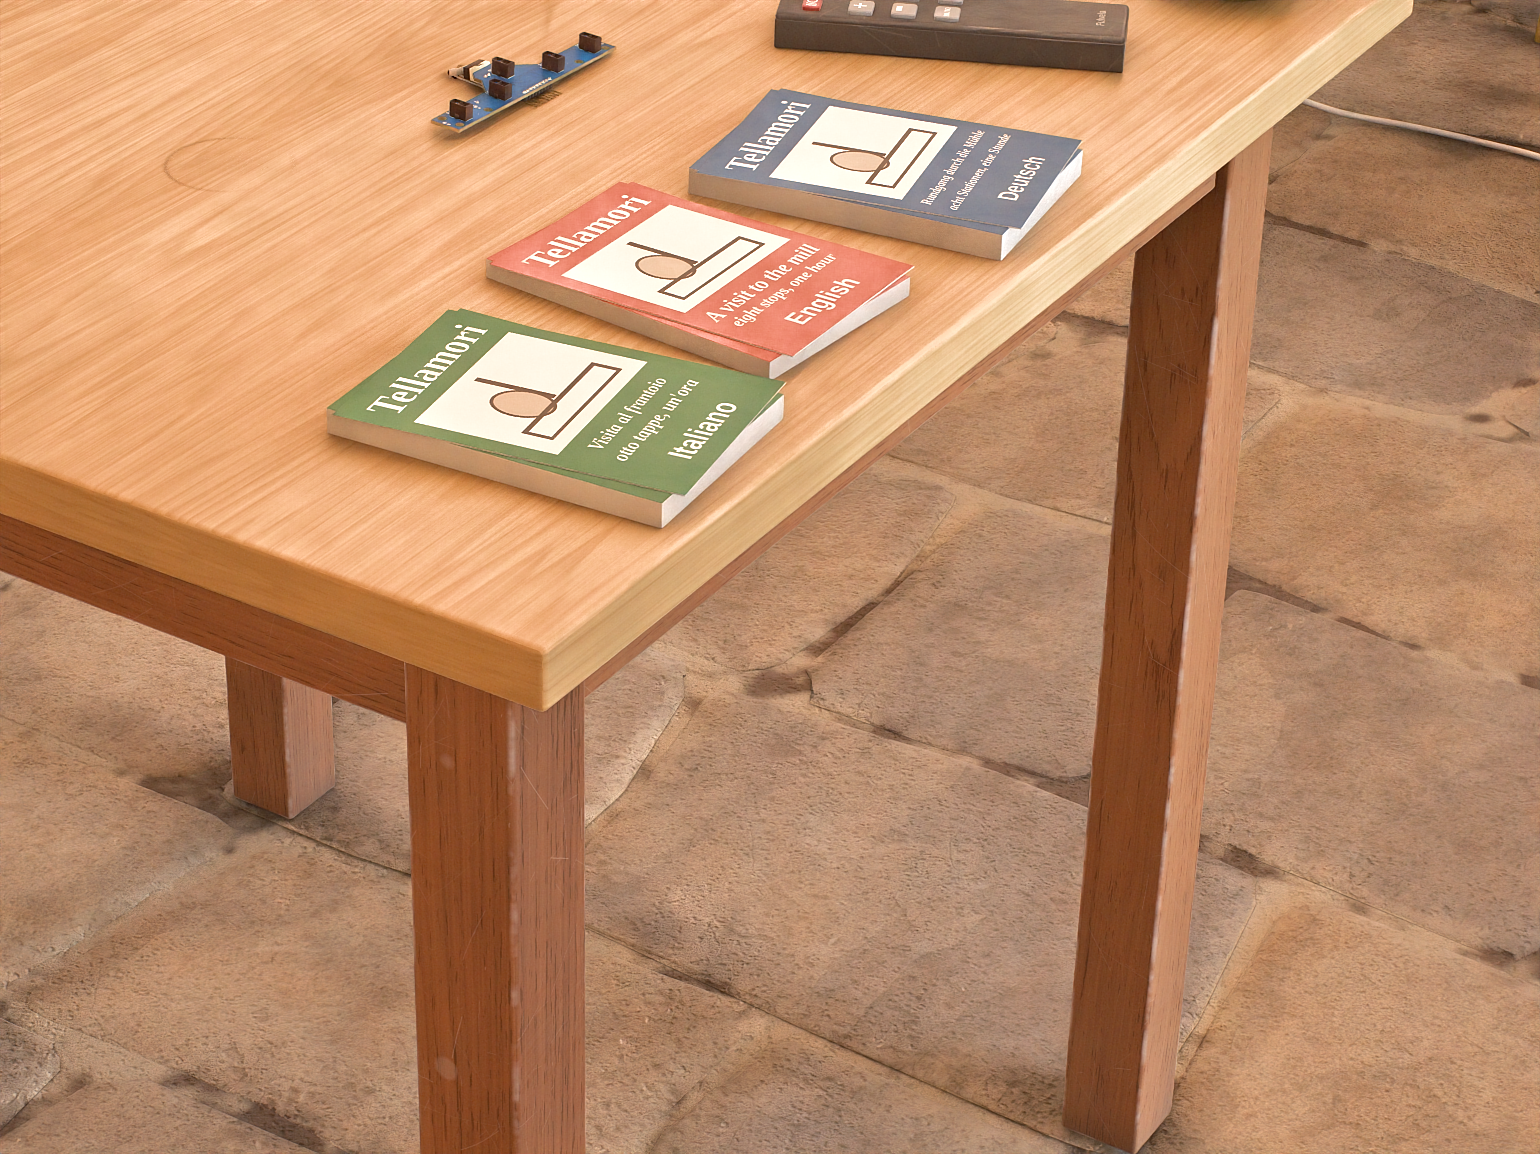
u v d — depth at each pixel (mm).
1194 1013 2337
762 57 1752
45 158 1633
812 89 1720
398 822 2495
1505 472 2962
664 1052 2291
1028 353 3131
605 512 1371
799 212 1597
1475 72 3676
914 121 1658
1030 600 2768
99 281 1529
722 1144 2212
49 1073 2259
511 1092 1479
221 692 2635
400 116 1682
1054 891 2446
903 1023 2318
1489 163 3486
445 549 1346
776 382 1440
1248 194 1900
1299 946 2400
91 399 1439
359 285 1531
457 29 1773
